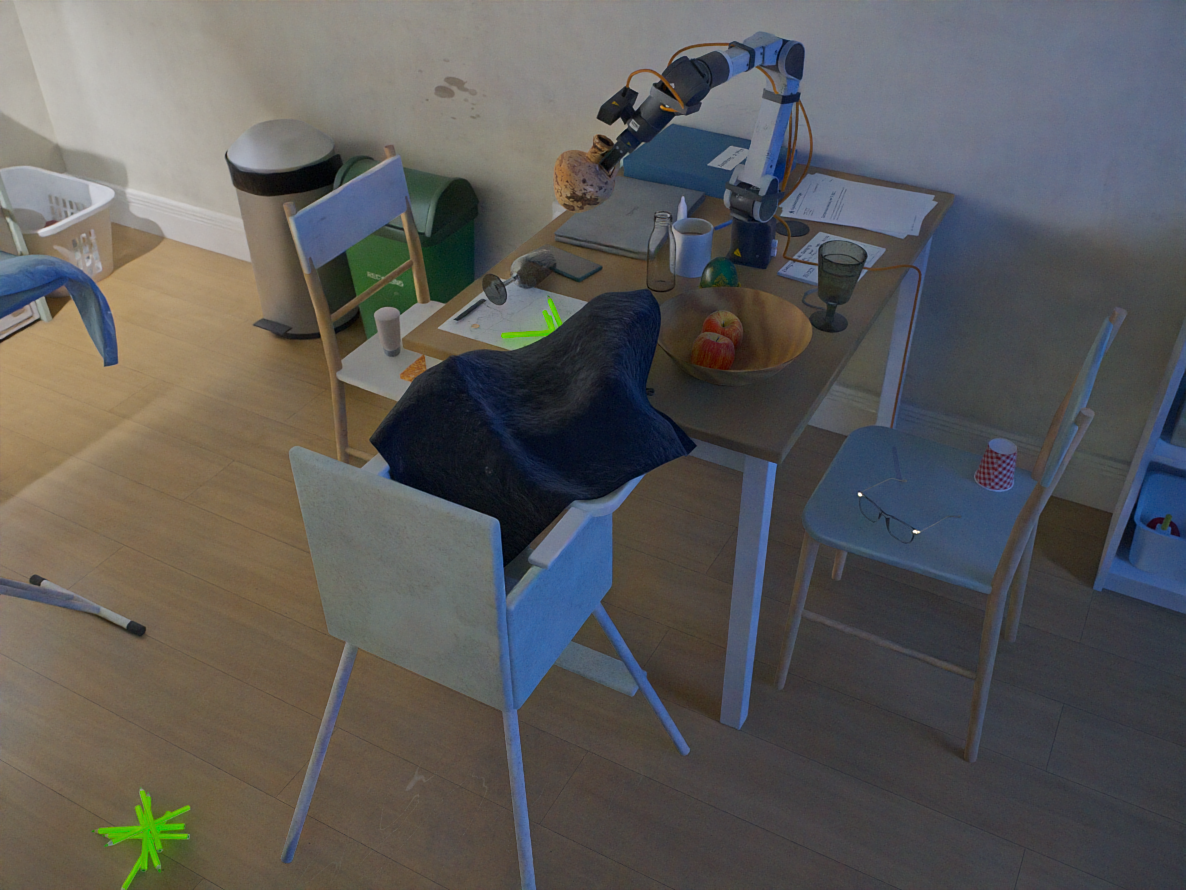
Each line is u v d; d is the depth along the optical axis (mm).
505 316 2112
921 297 2727
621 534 2725
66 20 3663
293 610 2528
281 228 3216
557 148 3004
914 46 2411
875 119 2541
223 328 3506
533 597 1552
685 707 2300
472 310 2125
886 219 2421
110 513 2800
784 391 1909
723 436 1811
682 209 2283
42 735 2254
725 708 2234
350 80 3222
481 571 1458
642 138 1993
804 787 2144
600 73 2817
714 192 2518
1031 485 2156
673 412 1862
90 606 2477
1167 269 2411
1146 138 2289
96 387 3248
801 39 2522
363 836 2065
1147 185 2338
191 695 2333
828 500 2124
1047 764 2183
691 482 2883
